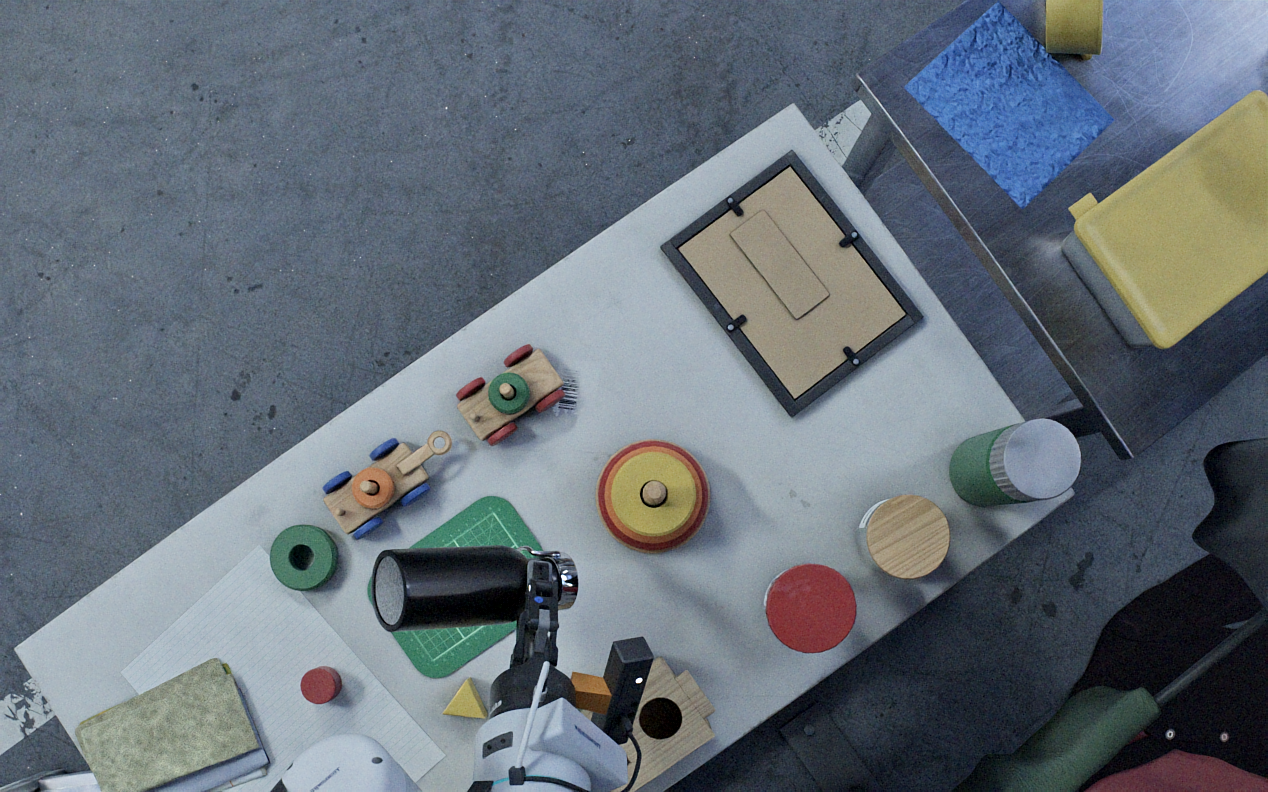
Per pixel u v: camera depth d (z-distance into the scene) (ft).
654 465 4.873
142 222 8.045
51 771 7.647
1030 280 5.014
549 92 8.096
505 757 3.908
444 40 8.125
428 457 5.039
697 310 5.175
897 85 5.075
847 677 7.819
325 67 8.115
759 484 5.122
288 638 5.081
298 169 8.065
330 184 8.057
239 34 8.136
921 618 7.844
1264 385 7.943
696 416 5.143
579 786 3.900
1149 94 5.071
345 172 8.063
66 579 7.877
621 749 4.092
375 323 7.990
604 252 5.193
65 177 8.070
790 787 7.770
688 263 5.176
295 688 5.066
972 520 5.109
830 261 5.156
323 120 8.089
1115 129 5.060
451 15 8.137
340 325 7.990
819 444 5.133
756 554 5.102
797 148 5.223
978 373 5.152
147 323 7.996
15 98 8.114
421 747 5.047
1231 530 5.205
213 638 5.081
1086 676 7.792
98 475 7.925
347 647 5.078
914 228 7.359
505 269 8.012
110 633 5.085
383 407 5.150
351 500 5.044
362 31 8.132
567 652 5.076
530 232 8.029
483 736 4.024
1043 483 4.339
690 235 5.160
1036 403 7.282
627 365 5.159
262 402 7.956
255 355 7.978
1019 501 4.548
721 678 5.066
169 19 8.147
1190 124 5.062
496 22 8.132
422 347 7.978
